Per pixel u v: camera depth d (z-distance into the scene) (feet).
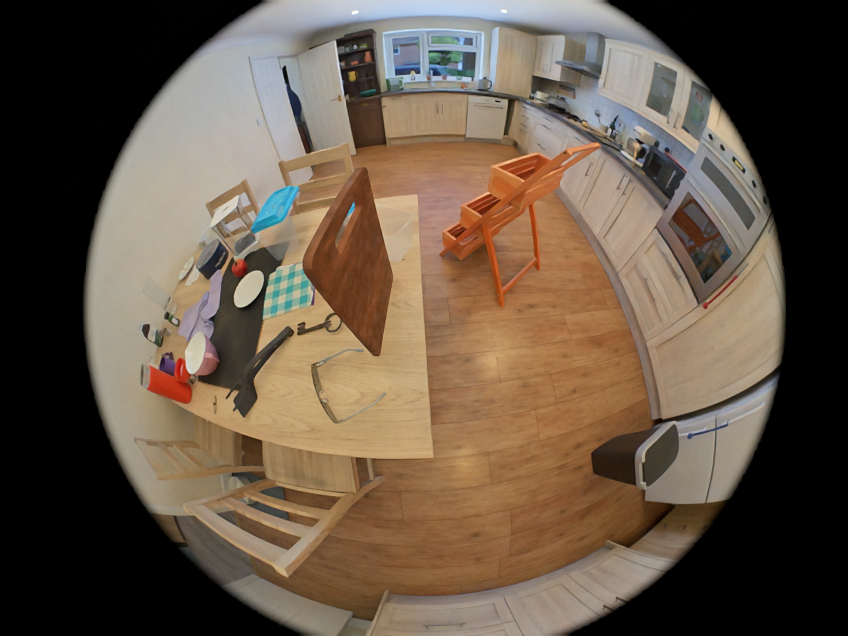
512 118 7.864
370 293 1.342
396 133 8.507
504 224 4.016
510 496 2.780
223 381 1.424
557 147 5.749
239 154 3.355
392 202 2.529
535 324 4.389
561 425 3.359
